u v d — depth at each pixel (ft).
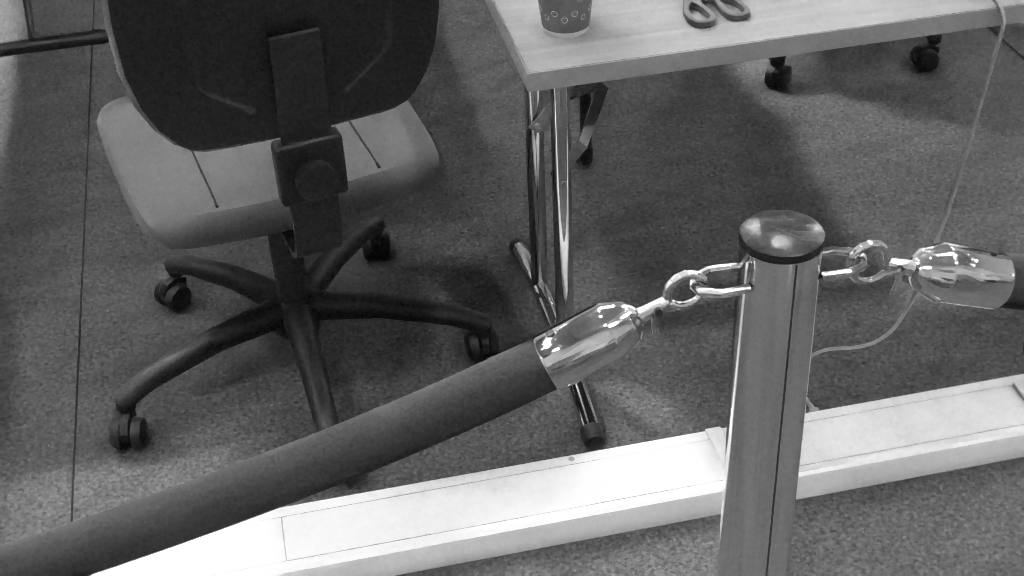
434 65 10.492
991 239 8.447
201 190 6.447
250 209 6.362
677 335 7.844
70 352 7.944
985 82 5.791
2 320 8.208
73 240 8.839
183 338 8.004
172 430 7.388
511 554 6.602
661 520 6.693
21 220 9.045
